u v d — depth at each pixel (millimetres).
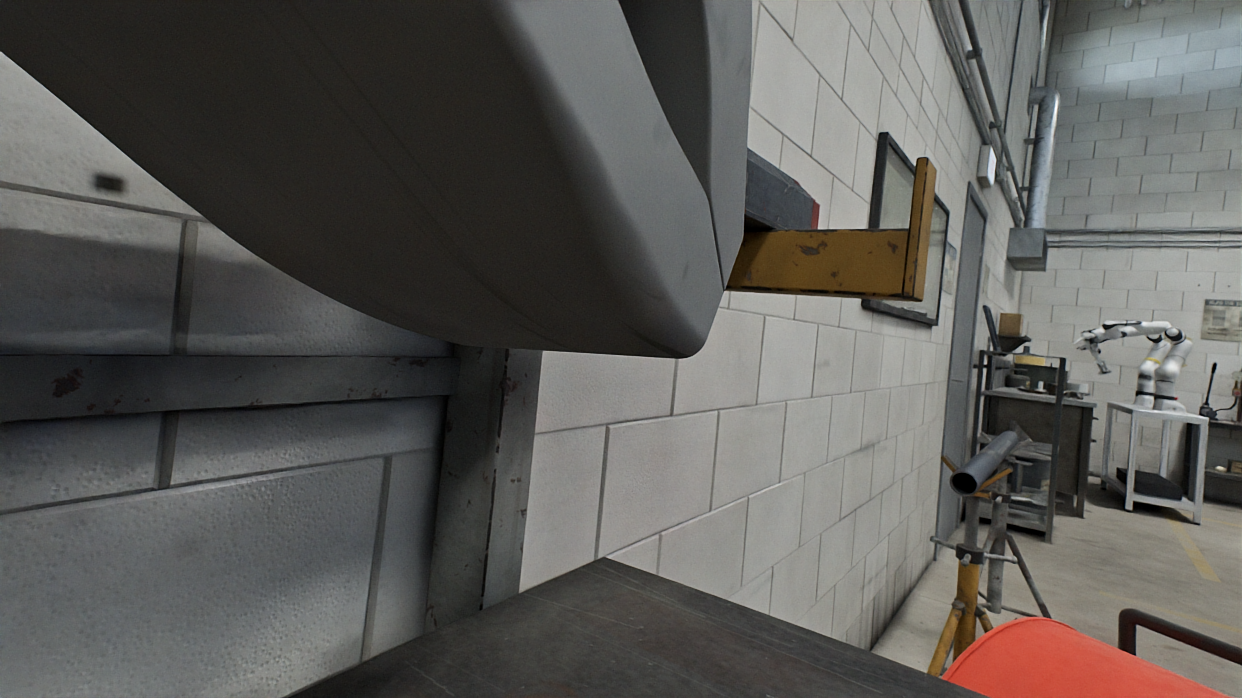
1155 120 7484
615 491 1049
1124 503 6261
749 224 537
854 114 1967
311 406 612
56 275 459
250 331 562
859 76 1969
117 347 489
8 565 454
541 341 123
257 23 72
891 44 2233
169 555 528
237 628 577
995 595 2680
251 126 87
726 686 574
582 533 983
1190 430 7111
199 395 508
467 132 72
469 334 130
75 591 484
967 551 1860
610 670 580
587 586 750
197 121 92
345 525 651
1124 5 7704
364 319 649
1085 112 7812
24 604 463
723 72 101
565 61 65
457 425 717
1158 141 7457
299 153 88
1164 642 3166
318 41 70
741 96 112
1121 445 7464
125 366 470
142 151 104
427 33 64
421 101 71
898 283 486
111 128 102
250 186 100
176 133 96
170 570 530
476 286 101
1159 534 5228
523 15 60
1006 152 4974
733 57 105
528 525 880
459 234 89
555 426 909
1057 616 3297
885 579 2837
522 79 63
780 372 1632
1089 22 7858
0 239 437
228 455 556
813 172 1713
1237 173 7121
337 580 650
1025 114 6507
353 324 640
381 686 528
